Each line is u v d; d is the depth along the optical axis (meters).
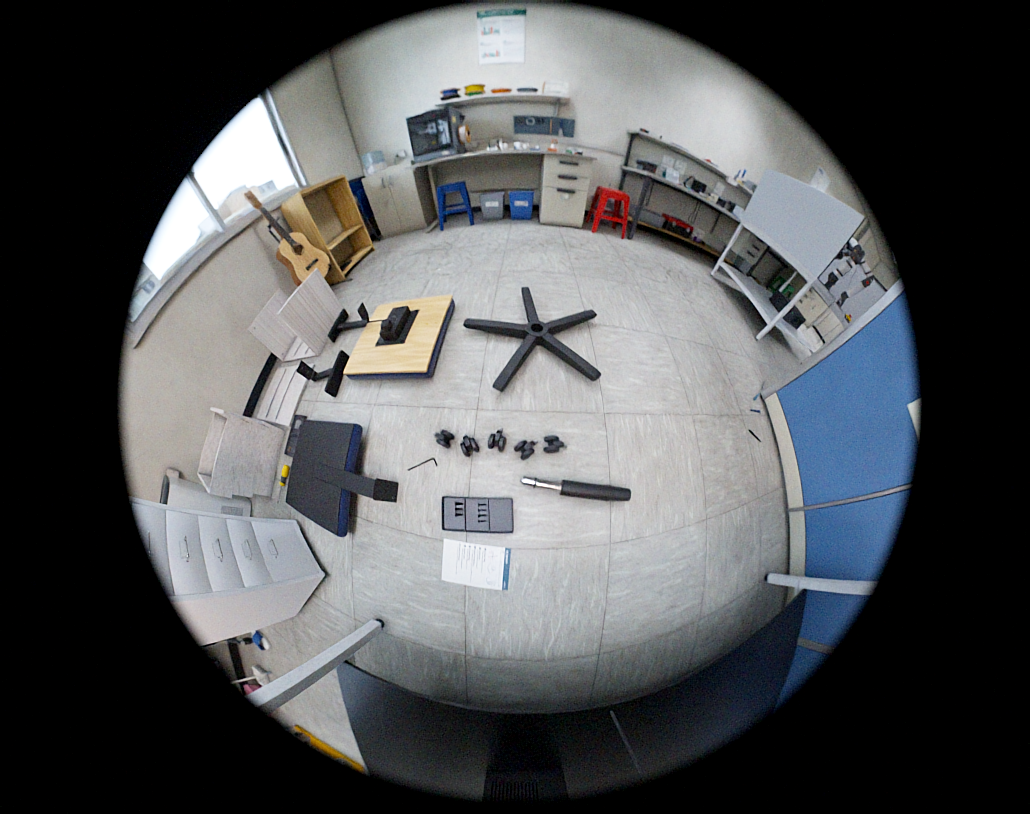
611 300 1.002
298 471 0.528
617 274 1.142
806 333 1.379
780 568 0.308
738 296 1.302
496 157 1.063
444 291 1.030
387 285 1.118
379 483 0.512
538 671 0.313
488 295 0.998
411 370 0.718
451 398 0.744
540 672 0.311
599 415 0.716
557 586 0.472
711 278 1.369
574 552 0.521
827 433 0.278
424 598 0.437
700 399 0.744
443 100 0.497
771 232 0.511
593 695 0.233
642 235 1.651
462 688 0.261
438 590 0.456
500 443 0.626
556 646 0.365
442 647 0.350
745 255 1.120
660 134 0.660
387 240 1.604
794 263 0.433
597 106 0.584
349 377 0.750
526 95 0.515
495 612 0.431
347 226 1.167
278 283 0.748
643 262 1.281
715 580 0.396
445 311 0.854
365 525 0.530
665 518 0.545
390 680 0.231
